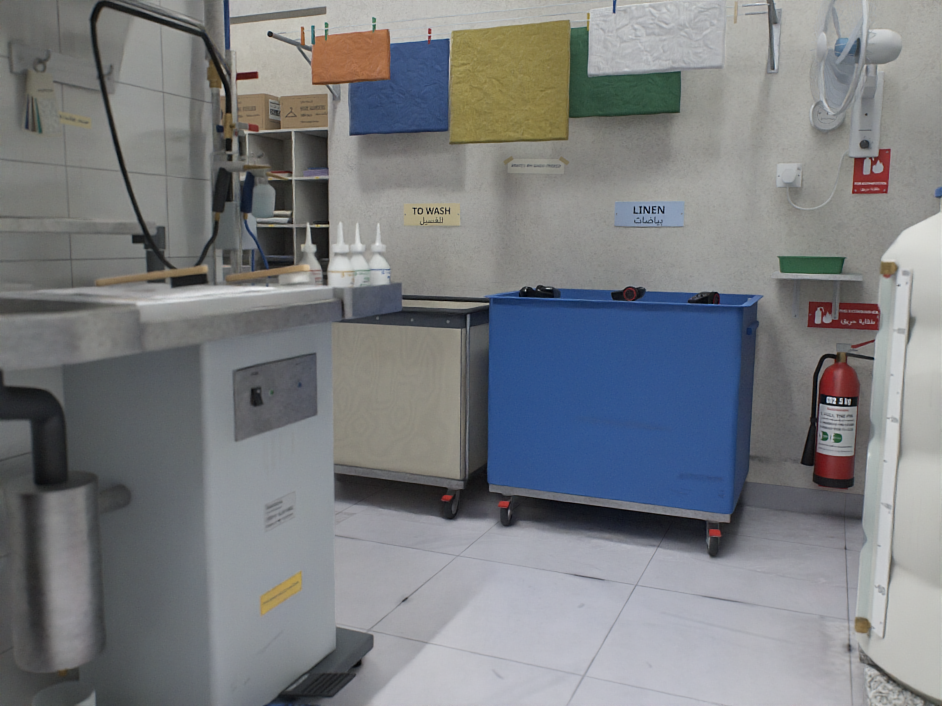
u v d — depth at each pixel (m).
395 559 2.810
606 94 3.339
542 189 3.589
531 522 3.191
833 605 2.486
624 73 3.074
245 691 1.719
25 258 1.745
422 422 3.228
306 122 5.945
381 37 3.424
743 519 3.248
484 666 2.112
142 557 1.661
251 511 1.702
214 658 1.626
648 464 2.893
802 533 3.098
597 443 2.954
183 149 2.147
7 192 1.698
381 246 2.042
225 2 2.211
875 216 3.114
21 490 1.451
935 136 3.010
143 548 1.657
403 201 3.847
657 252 3.435
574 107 3.393
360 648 2.068
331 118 3.940
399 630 2.302
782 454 3.339
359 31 3.462
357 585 2.597
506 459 3.095
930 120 3.011
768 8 2.901
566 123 3.293
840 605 2.486
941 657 1.725
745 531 3.113
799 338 3.265
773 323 3.295
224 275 4.910
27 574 1.452
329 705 1.929
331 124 3.944
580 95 3.378
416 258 3.856
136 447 1.633
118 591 1.697
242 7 4.056
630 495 2.930
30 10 1.722
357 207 3.942
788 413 3.312
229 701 1.673
